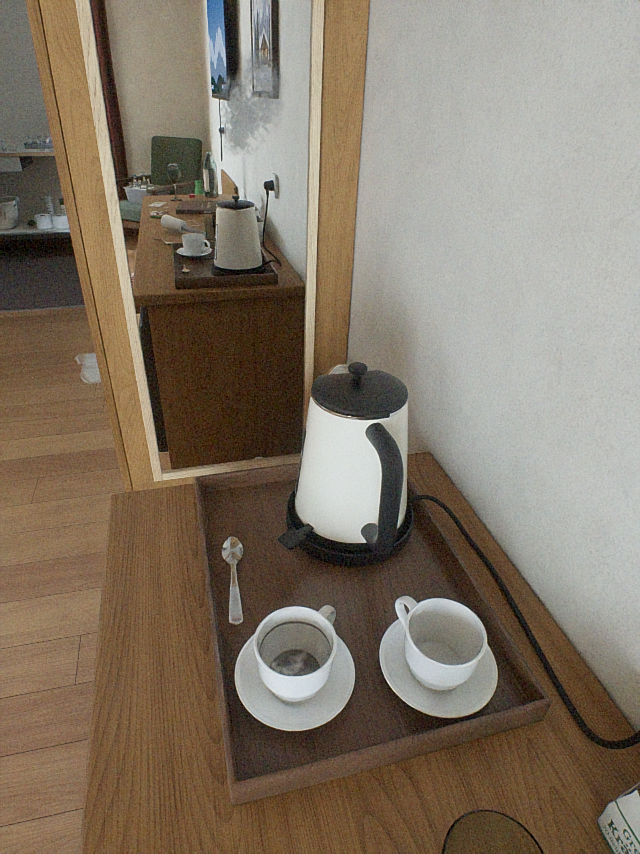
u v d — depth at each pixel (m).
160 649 0.586
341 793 0.469
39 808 1.083
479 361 0.746
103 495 1.937
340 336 1.307
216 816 0.450
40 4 0.835
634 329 0.480
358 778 0.480
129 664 0.569
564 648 0.601
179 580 0.669
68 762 1.164
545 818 0.454
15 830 1.047
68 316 3.390
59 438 2.235
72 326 3.254
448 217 0.782
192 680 0.556
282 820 0.449
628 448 0.502
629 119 0.455
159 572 0.679
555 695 0.552
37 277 4.049
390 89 0.921
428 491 0.834
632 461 0.499
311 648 0.560
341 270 1.216
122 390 1.236
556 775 0.485
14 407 2.434
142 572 0.678
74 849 1.025
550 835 0.443
